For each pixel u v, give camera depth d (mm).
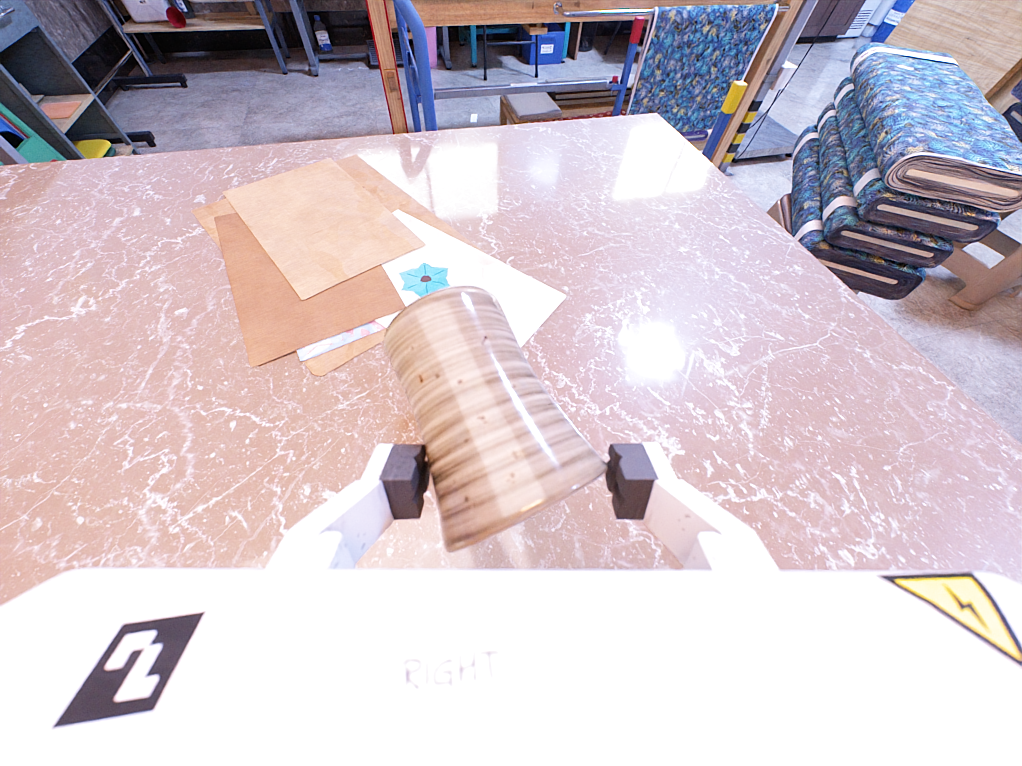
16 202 516
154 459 320
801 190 1034
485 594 65
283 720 51
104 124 1816
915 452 350
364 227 504
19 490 301
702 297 458
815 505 318
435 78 2734
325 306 422
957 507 321
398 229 505
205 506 300
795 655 57
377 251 476
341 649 59
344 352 389
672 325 430
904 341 429
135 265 454
